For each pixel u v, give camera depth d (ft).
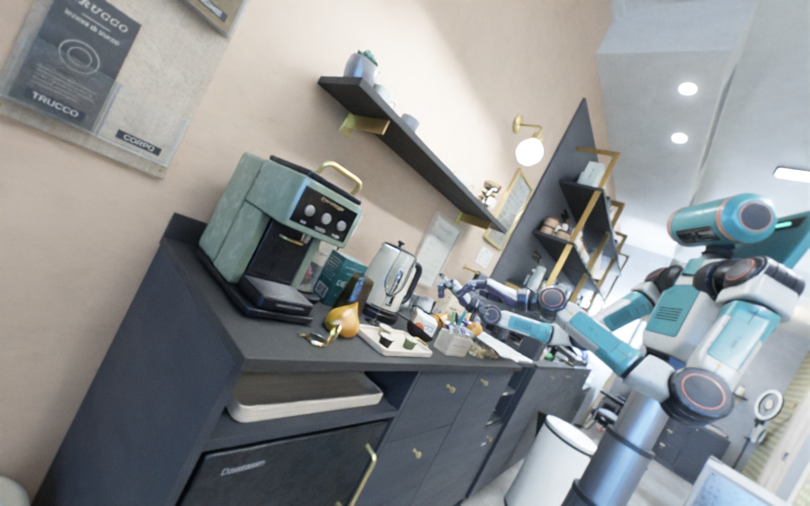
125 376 2.129
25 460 2.374
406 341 2.627
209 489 1.636
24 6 1.659
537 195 6.663
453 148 4.392
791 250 2.661
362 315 3.061
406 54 3.333
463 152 4.573
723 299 2.465
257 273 2.058
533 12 4.495
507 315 3.755
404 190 4.043
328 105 2.962
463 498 5.787
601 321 3.642
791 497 10.922
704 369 2.143
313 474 2.214
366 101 2.659
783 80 6.018
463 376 3.433
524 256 7.402
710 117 6.364
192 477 1.569
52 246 2.056
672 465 15.974
